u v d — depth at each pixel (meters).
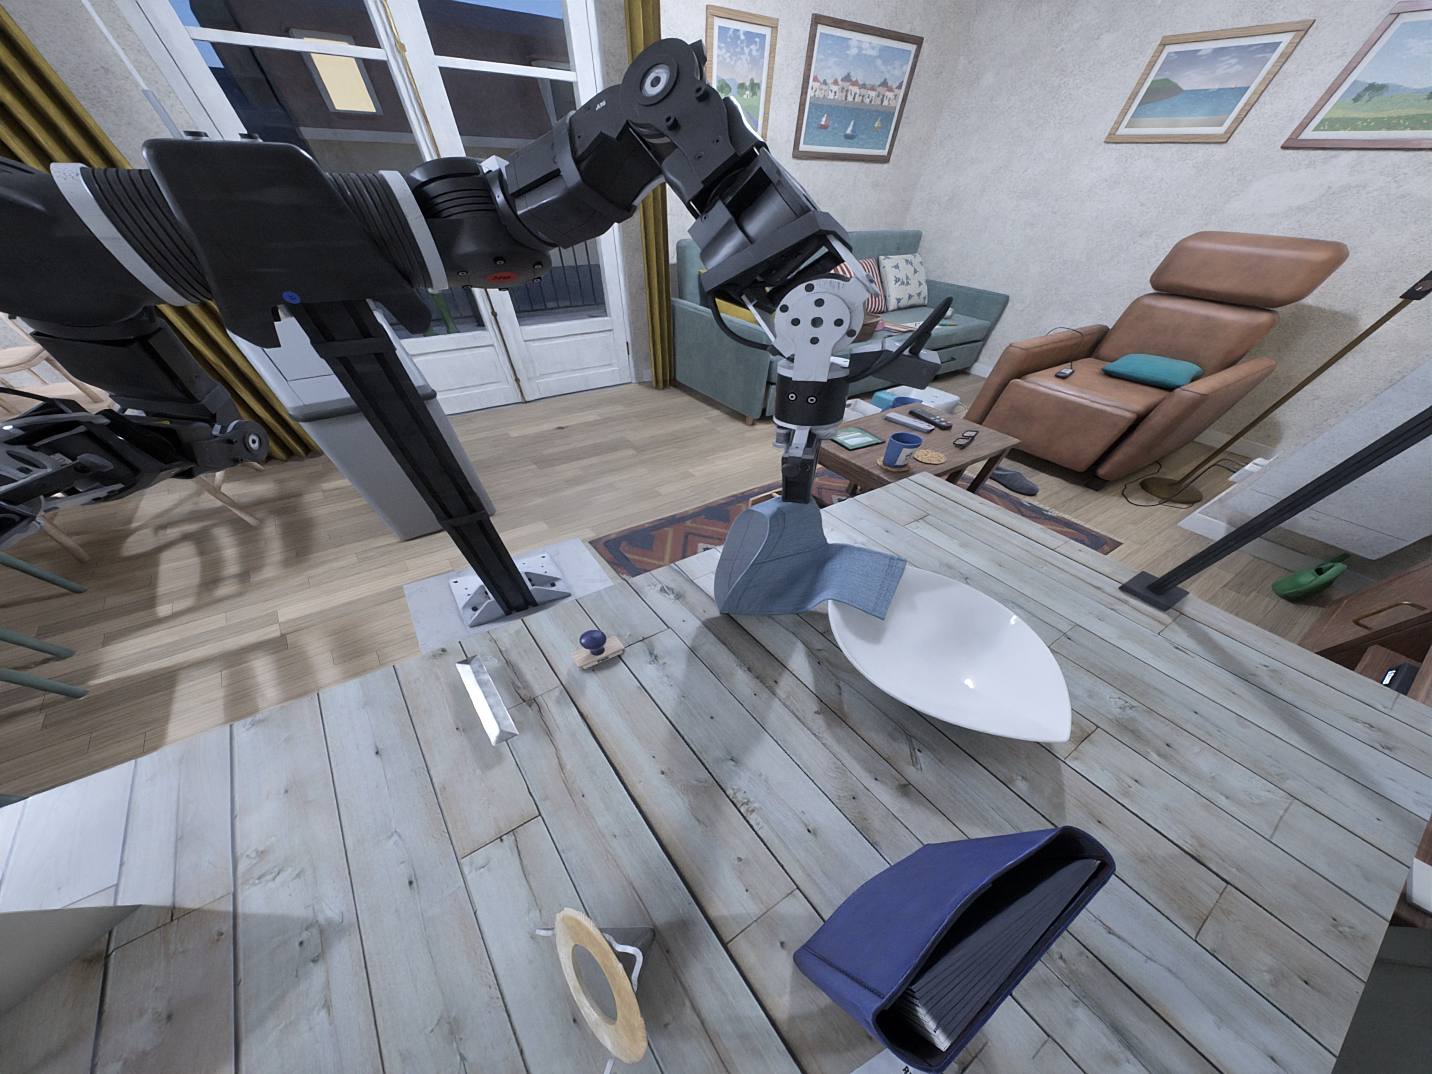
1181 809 0.415
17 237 0.294
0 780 1.011
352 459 1.356
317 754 0.430
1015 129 2.448
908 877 0.307
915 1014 0.199
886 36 2.199
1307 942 0.345
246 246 0.340
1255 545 1.734
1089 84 2.172
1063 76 2.222
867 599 0.533
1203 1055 0.299
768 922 0.344
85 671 1.223
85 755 1.057
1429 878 0.545
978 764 0.441
